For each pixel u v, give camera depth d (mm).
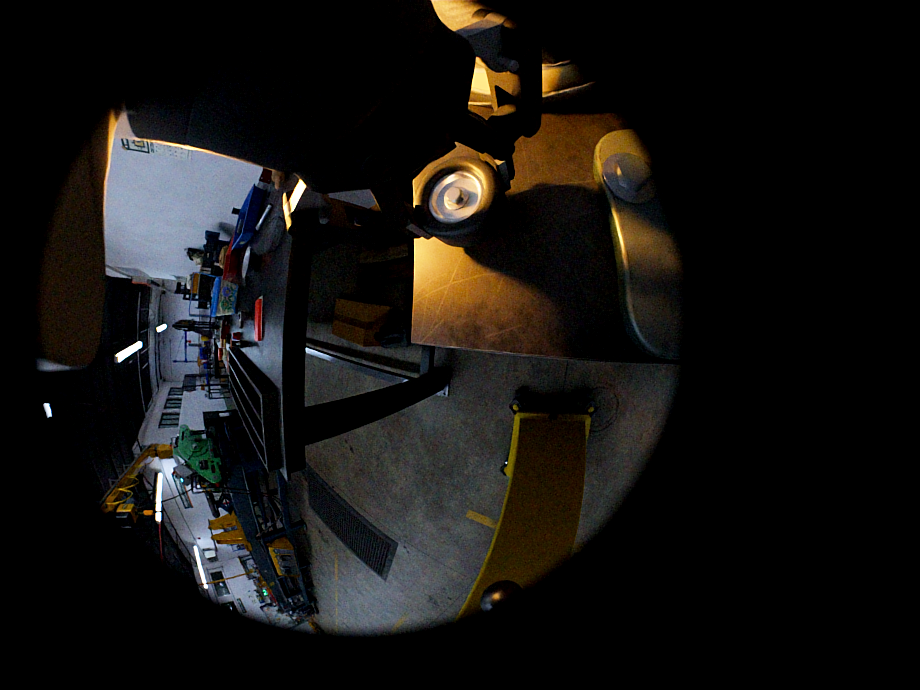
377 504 1256
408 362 1223
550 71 50
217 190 1047
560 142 79
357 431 1507
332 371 1809
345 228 106
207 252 1527
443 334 155
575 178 77
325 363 1901
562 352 89
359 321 1253
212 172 860
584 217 77
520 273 113
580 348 81
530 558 120
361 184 80
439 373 1052
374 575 1106
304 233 99
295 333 433
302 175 67
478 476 785
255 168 896
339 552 1553
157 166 668
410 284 1257
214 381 12603
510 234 118
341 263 1821
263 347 505
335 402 640
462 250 146
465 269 144
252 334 609
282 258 439
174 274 3974
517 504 255
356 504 1432
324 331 1947
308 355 2160
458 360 988
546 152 89
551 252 97
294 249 415
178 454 1593
